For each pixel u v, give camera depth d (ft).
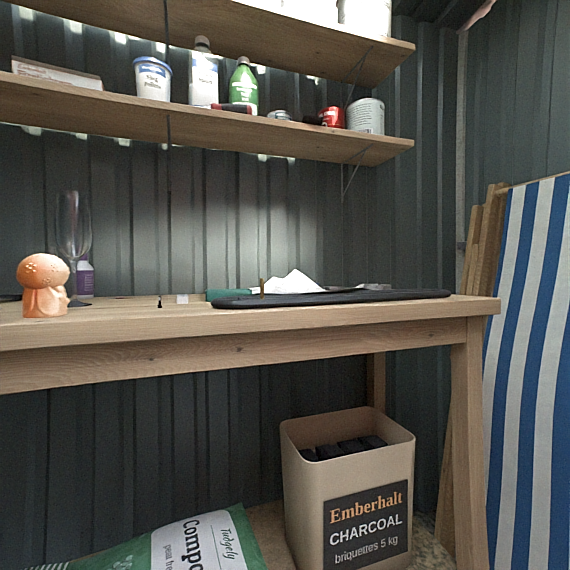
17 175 2.515
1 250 2.487
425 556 2.542
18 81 1.956
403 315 1.958
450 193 3.967
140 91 2.421
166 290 2.921
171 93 2.879
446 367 3.978
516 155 3.388
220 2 2.388
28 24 2.573
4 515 2.527
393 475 2.352
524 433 2.673
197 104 2.497
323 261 3.440
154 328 1.489
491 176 3.646
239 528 2.501
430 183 3.862
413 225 3.834
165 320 1.505
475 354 2.286
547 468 2.513
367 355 3.459
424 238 3.841
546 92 3.179
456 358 2.353
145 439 2.840
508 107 3.512
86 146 2.698
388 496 2.334
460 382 2.323
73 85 2.197
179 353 1.624
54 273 1.472
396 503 2.361
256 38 2.741
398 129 3.711
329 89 3.400
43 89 2.003
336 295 2.082
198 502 3.037
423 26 3.791
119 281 2.777
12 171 2.505
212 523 2.498
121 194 2.789
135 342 1.556
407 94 3.734
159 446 2.891
